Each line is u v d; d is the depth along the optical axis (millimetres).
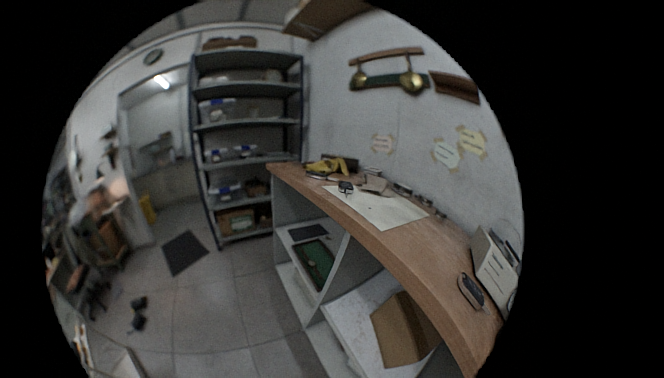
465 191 163
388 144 445
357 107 501
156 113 1363
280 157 1059
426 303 89
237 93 805
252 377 480
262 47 528
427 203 298
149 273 998
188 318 742
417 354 129
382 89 304
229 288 1012
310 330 676
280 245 996
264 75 634
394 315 269
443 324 55
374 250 178
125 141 1193
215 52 331
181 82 1126
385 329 286
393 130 386
